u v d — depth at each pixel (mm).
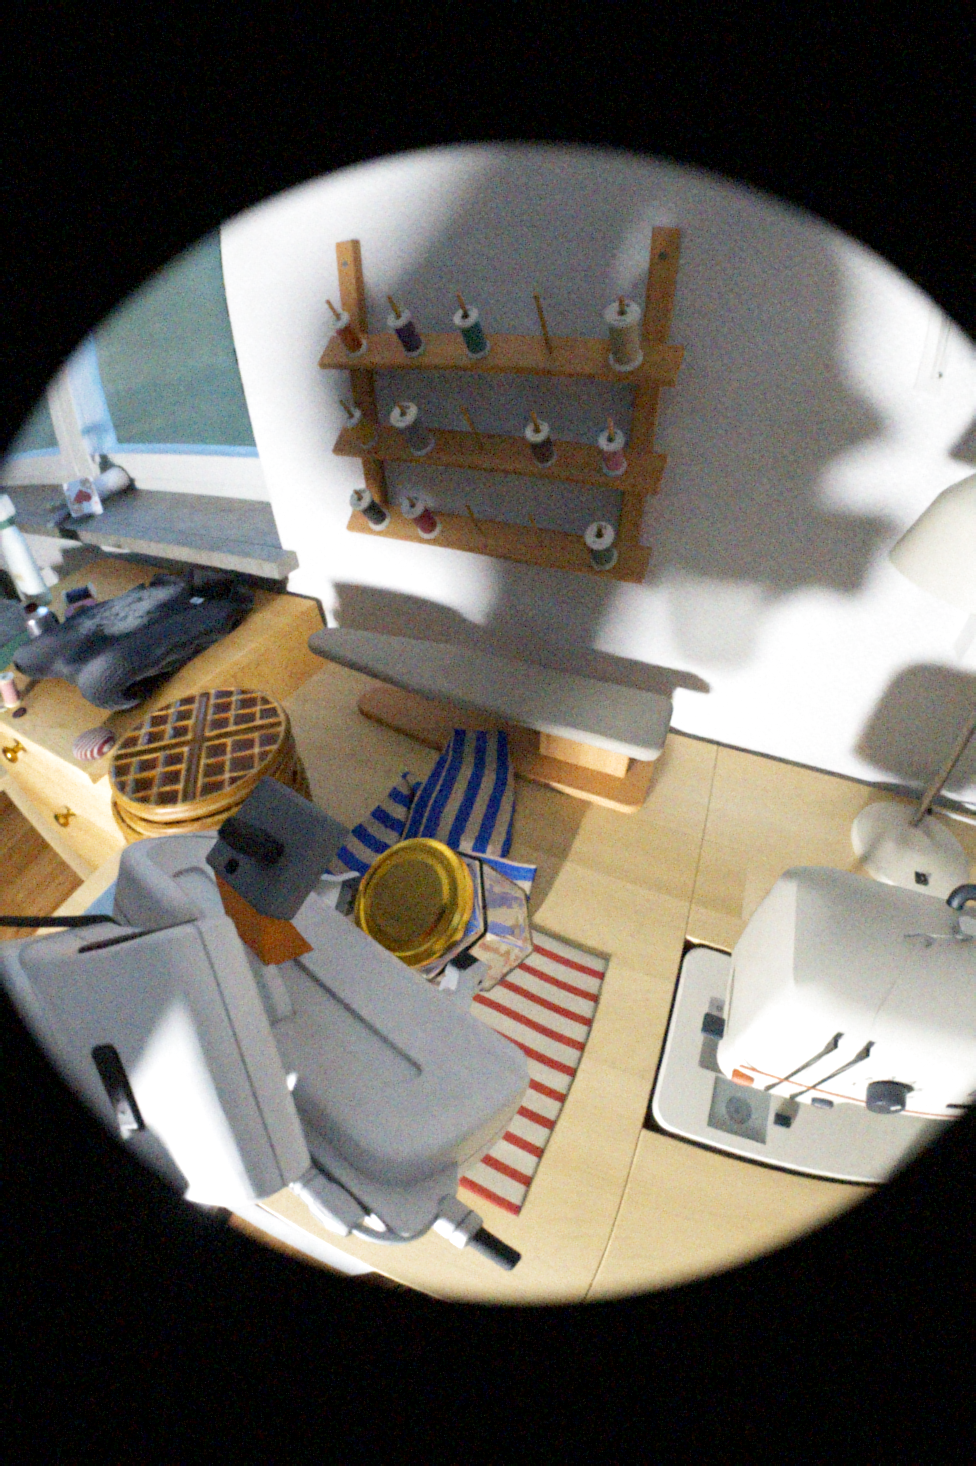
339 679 798
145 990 96
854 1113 367
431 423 583
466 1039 184
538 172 384
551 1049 414
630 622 651
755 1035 286
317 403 616
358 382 565
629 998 448
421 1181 136
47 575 1148
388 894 259
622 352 421
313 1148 134
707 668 651
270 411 647
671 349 433
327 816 165
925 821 582
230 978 104
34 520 978
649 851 569
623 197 379
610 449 465
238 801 441
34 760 693
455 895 247
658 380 433
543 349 464
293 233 484
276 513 756
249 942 169
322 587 818
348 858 546
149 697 628
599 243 412
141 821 422
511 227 426
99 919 144
